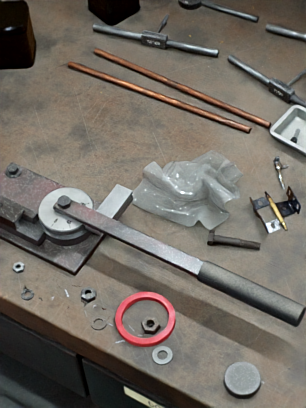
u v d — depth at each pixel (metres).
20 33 1.369
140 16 1.481
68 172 1.296
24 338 1.281
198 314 1.149
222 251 1.203
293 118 1.330
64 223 1.191
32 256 1.214
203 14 1.476
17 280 1.193
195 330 1.136
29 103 1.379
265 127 1.323
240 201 1.250
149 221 1.238
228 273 1.111
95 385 1.265
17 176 1.282
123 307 1.151
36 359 1.318
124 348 1.126
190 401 1.094
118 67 1.415
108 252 1.212
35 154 1.319
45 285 1.186
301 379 1.090
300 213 1.233
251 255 1.197
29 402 1.795
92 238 1.214
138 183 1.278
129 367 1.119
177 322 1.144
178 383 1.095
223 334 1.131
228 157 1.297
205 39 1.442
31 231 1.208
